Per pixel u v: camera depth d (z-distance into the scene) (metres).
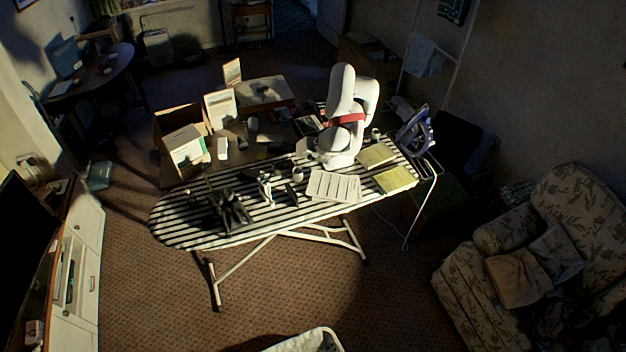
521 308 1.103
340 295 1.642
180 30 3.574
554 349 0.938
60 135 1.639
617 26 0.946
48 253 1.107
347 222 2.013
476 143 1.975
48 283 1.006
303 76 3.413
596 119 1.205
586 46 1.151
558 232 1.148
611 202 0.974
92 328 1.230
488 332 1.205
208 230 1.048
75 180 1.496
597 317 0.965
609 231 0.960
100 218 1.746
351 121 0.849
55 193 1.290
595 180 1.057
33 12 1.602
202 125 1.365
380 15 3.056
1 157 1.193
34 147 1.272
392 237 1.936
